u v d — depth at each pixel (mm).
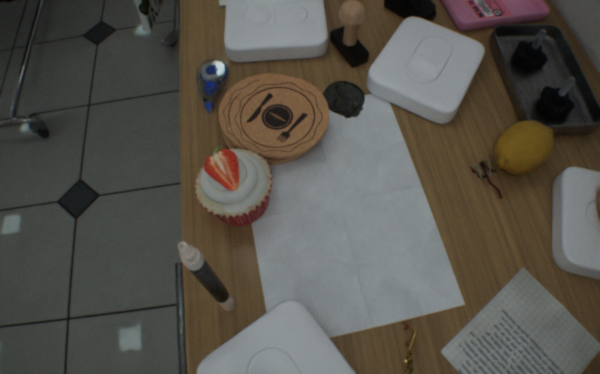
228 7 502
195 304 363
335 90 466
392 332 349
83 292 1234
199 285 370
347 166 422
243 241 389
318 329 329
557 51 489
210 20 526
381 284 367
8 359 1141
